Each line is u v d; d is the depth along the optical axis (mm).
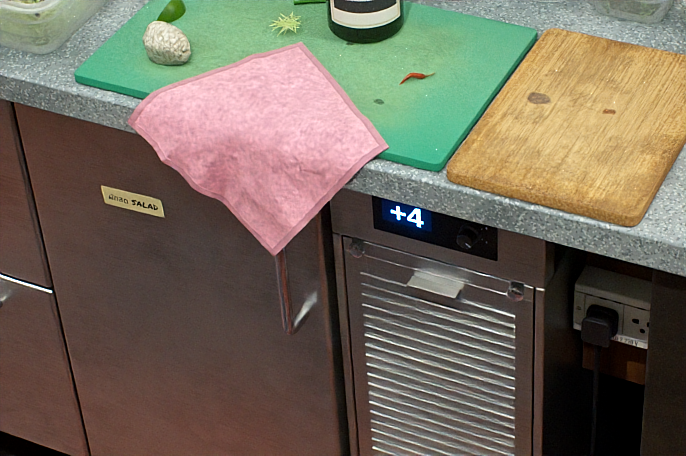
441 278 1920
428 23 1954
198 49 1939
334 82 1867
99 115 1913
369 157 1770
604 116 1789
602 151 1743
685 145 1768
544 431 2004
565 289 1933
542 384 1948
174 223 2049
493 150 1755
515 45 1908
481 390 1996
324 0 1995
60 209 2132
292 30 1952
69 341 2292
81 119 1932
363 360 2065
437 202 1757
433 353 2001
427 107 1825
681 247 1647
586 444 2215
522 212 1713
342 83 1870
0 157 2124
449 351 1981
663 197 1703
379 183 1779
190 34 1964
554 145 1755
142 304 2172
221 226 2014
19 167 2119
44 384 2381
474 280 1898
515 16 1977
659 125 1772
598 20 1960
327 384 2099
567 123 1784
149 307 2169
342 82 1871
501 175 1721
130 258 2127
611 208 1671
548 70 1861
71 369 2341
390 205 1884
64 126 2034
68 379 2348
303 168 1808
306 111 1828
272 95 1849
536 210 1703
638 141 1752
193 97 1859
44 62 1958
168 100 1863
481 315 1927
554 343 1948
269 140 1814
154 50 1901
